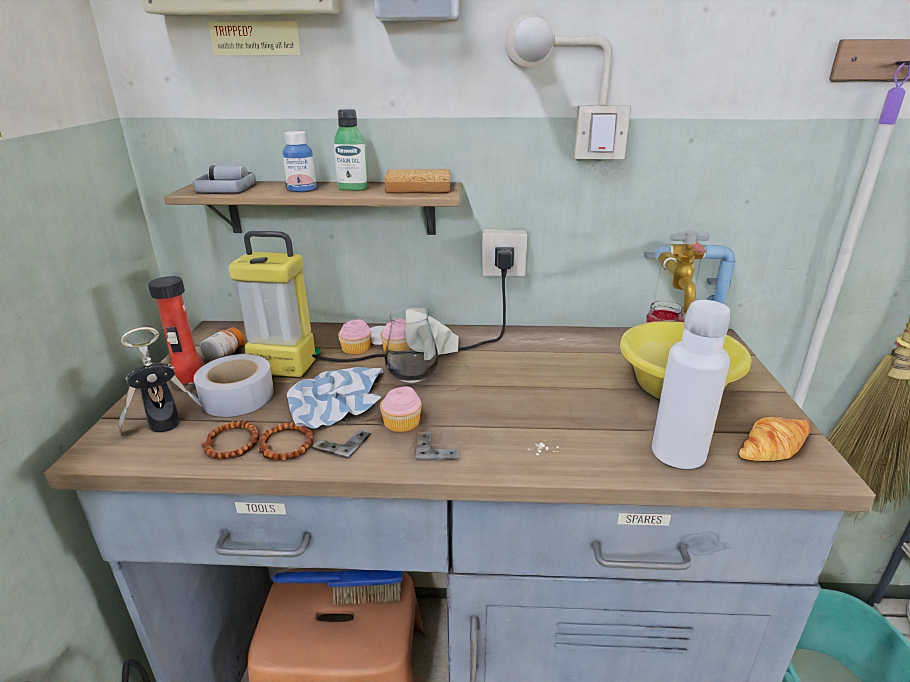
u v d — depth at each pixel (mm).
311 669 1129
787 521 765
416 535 807
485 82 970
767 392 940
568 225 1077
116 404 914
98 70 965
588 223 1073
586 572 826
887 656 1222
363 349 1064
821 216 1049
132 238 1066
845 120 973
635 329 980
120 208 1030
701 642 883
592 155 984
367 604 1262
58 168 879
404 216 1082
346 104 996
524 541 803
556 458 789
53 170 868
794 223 1057
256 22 943
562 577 837
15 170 798
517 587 847
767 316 1144
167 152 1047
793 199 1037
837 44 922
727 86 957
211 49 965
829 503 731
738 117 978
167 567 1030
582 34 931
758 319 1148
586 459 787
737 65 942
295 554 783
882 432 1211
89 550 963
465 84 973
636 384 963
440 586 1523
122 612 1055
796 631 864
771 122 979
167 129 1028
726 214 1054
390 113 999
